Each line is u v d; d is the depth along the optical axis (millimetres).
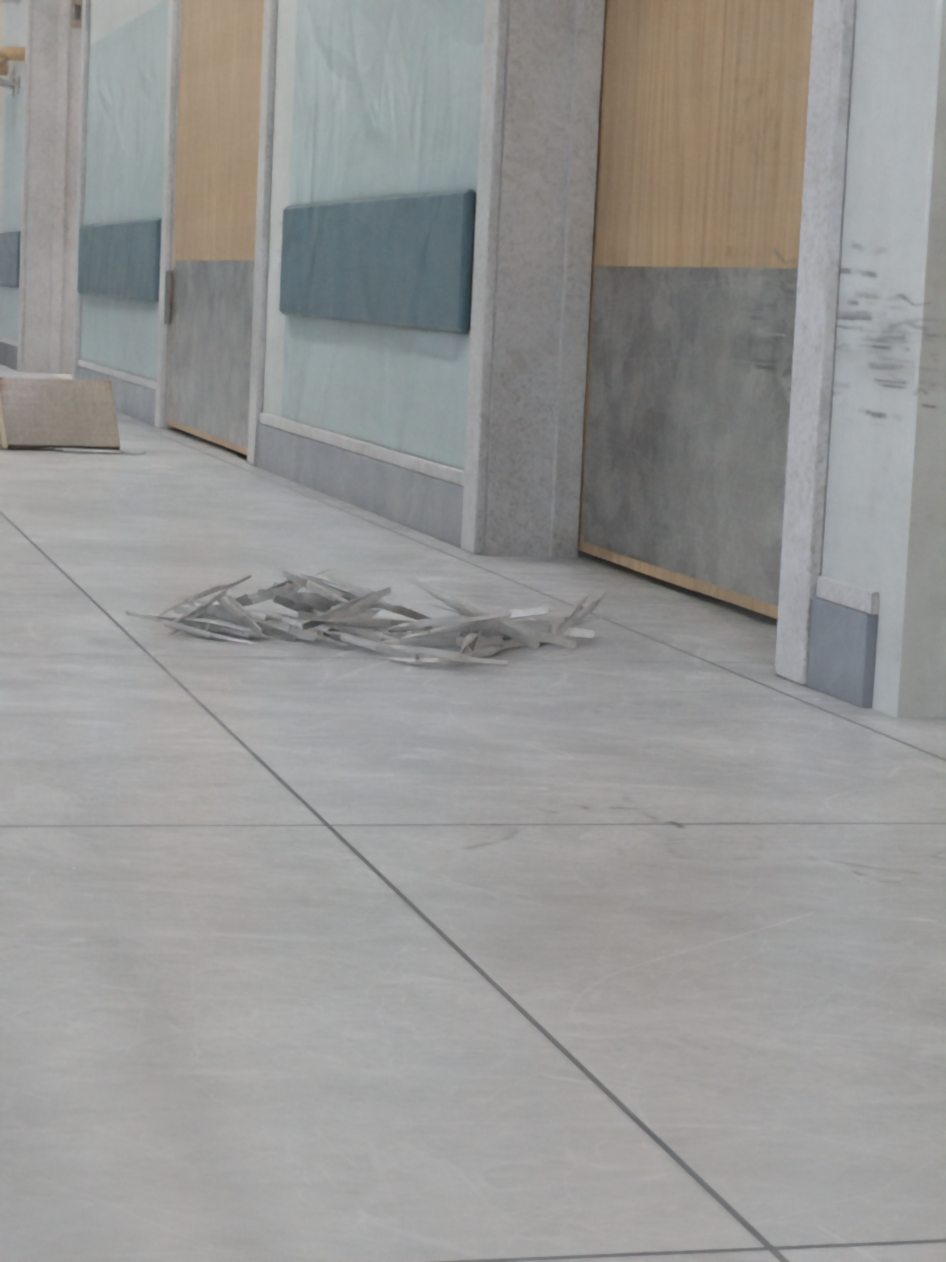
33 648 2173
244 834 1480
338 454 3836
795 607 2175
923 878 1447
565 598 2709
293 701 1959
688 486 2774
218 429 4844
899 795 1691
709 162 2731
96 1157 927
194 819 1515
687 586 2776
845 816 1613
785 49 2537
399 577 2834
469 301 3180
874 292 2064
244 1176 914
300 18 4175
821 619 2131
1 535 3088
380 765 1713
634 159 2959
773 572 2545
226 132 4815
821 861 1479
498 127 3066
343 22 3878
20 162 8254
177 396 5296
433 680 2097
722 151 2696
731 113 2673
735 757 1805
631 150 2970
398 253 3475
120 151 6109
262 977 1177
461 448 3218
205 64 5041
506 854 1459
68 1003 1121
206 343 4980
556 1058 1073
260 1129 966
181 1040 1074
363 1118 984
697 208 2763
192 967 1189
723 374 2681
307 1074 1036
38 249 8075
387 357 3588
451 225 3220
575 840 1505
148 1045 1065
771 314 2559
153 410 5527
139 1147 940
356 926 1279
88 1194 889
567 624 2343
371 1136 964
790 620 2185
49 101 8031
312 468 4006
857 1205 913
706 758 1796
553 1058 1073
